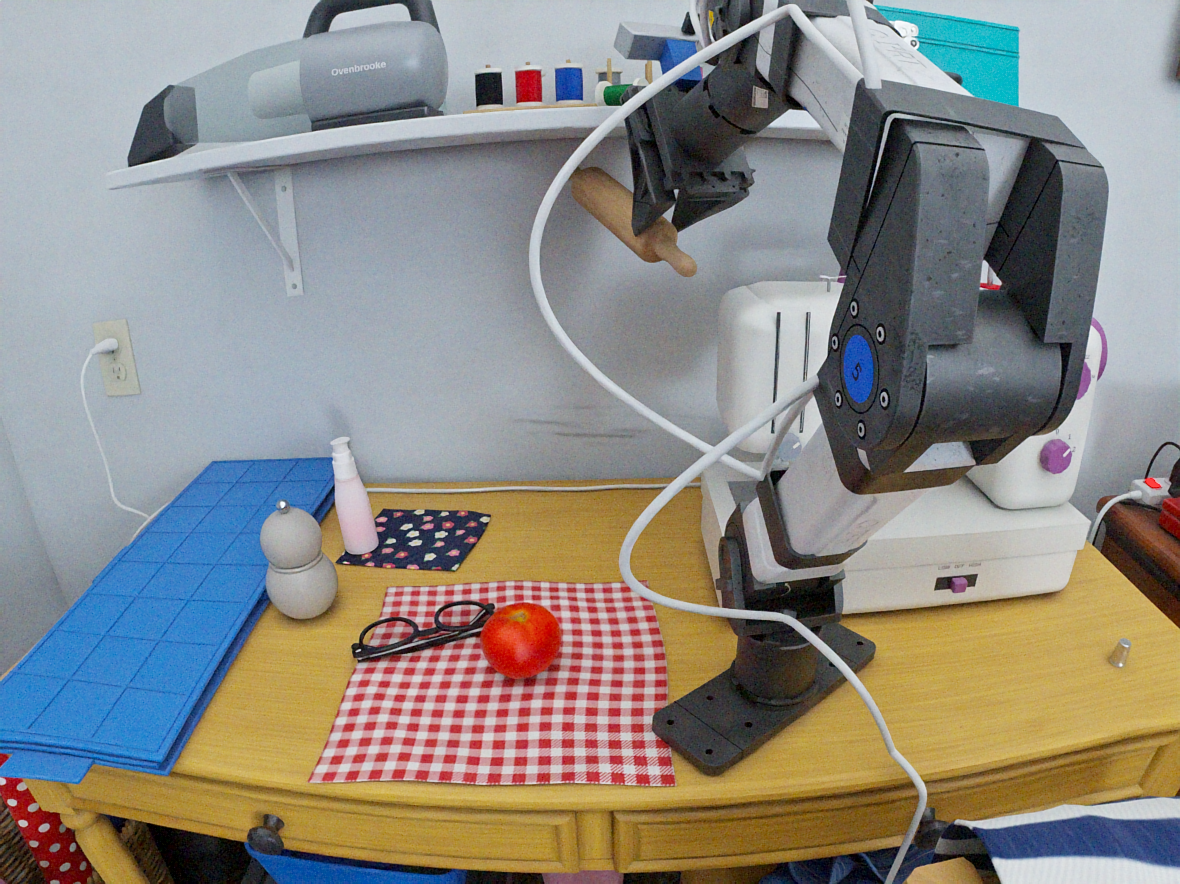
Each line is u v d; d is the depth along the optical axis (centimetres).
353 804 47.1
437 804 44.6
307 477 87.4
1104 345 56.2
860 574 58.6
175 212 80.9
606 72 70.5
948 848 23.1
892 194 22.0
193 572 66.1
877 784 43.8
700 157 51.0
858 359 26.0
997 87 57.0
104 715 45.4
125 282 84.3
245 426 92.2
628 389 89.8
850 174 24.1
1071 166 20.6
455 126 58.7
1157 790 49.4
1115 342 85.8
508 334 87.3
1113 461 92.9
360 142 59.1
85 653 52.4
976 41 55.4
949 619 59.7
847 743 47.1
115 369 88.3
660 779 45.2
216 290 85.0
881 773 44.0
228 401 90.8
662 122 50.6
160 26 71.4
